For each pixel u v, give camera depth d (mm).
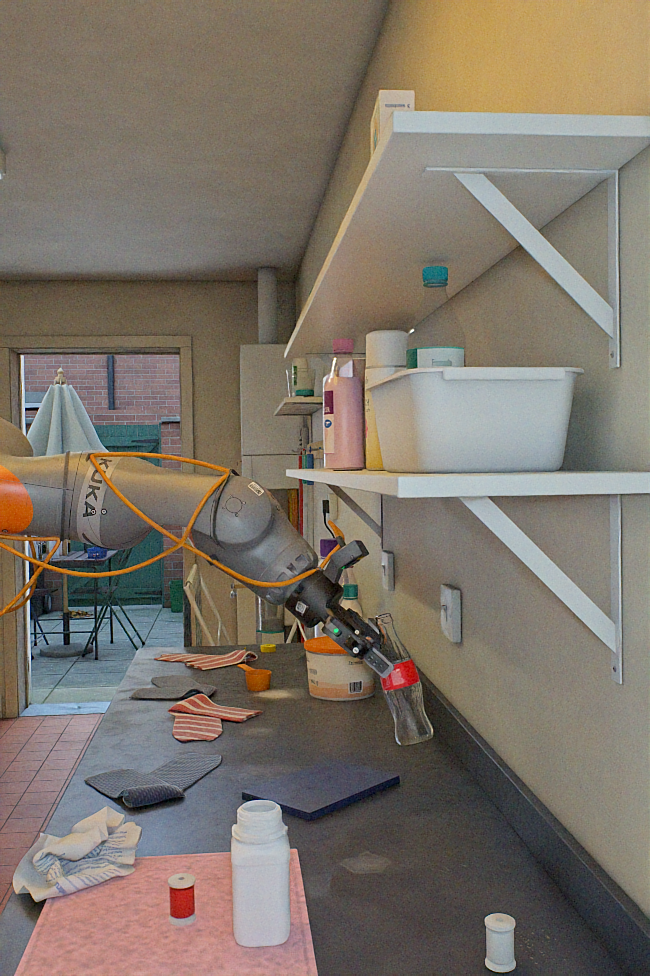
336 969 889
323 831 1223
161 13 2166
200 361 5320
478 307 1409
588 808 1001
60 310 5241
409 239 1158
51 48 2338
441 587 1622
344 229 1118
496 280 1311
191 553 5326
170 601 9236
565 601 906
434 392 903
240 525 1271
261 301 4966
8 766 4399
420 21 1791
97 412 10401
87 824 1132
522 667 1224
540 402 917
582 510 1003
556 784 1101
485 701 1409
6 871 3251
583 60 978
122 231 4163
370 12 2177
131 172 3331
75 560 6734
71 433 6911
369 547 2594
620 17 884
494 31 1299
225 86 2589
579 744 1024
